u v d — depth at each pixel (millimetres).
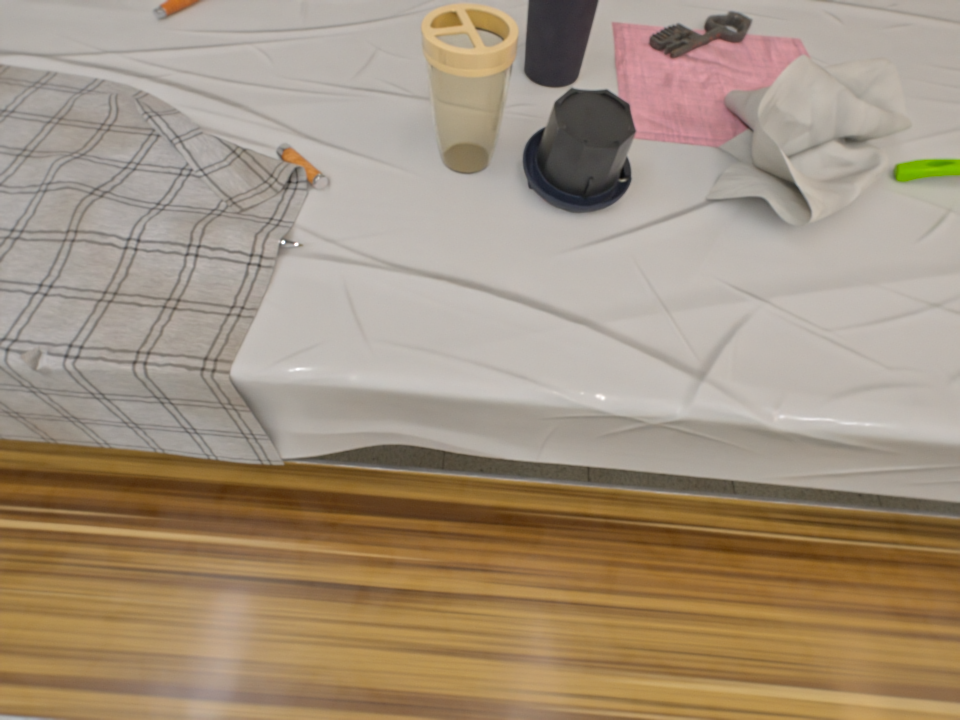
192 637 551
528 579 597
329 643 554
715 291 439
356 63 592
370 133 527
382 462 1120
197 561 590
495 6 677
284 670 539
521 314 411
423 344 386
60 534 598
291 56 593
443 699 533
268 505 626
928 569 626
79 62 562
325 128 528
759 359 397
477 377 368
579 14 520
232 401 394
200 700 523
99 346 377
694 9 699
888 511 661
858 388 383
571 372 376
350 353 377
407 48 614
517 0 689
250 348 380
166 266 418
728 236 475
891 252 474
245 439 448
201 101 538
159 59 576
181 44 594
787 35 675
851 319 429
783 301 435
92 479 633
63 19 607
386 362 372
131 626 553
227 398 391
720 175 520
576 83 593
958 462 412
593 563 610
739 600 597
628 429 406
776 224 486
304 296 414
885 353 409
